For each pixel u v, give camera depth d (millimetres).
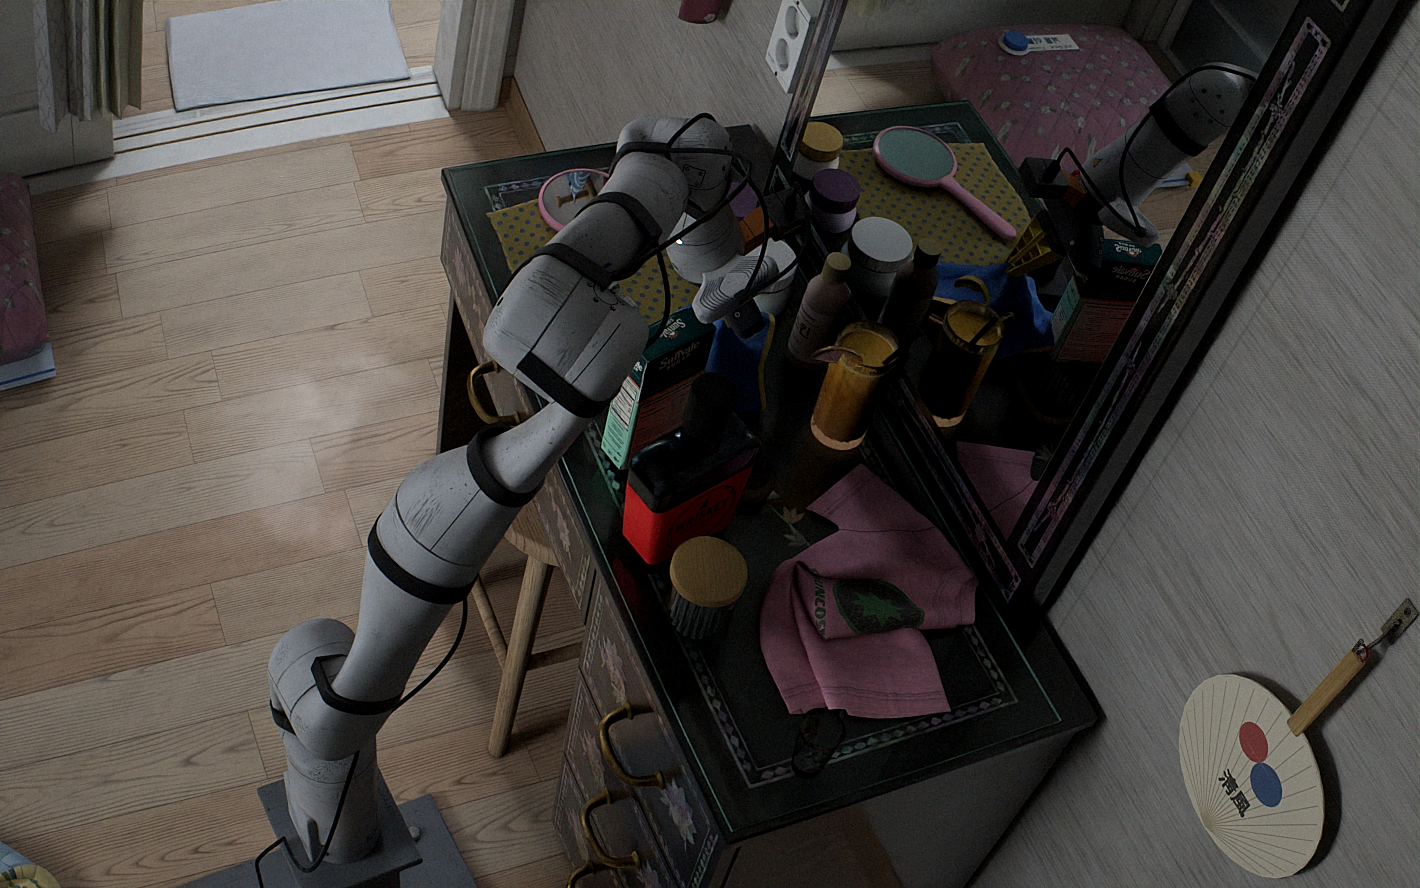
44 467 2136
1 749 1839
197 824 1910
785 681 1565
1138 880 1698
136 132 2608
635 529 1557
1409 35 1167
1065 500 1577
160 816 1893
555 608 2341
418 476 1176
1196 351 1453
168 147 2615
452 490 1160
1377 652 1332
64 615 2007
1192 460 1488
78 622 2011
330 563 2243
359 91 2867
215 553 2175
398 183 2759
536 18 2779
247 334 2437
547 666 2275
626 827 1742
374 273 2612
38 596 2005
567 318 1101
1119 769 1686
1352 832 1398
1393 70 1189
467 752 2142
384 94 2884
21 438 2147
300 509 2279
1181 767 1553
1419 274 1213
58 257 2379
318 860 1331
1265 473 1408
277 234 2588
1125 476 1578
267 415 2358
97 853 1818
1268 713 1428
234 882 1870
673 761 1545
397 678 1250
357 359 2490
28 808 1808
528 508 1938
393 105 2874
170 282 2440
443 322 2600
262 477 2287
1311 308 1320
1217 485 1466
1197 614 1526
